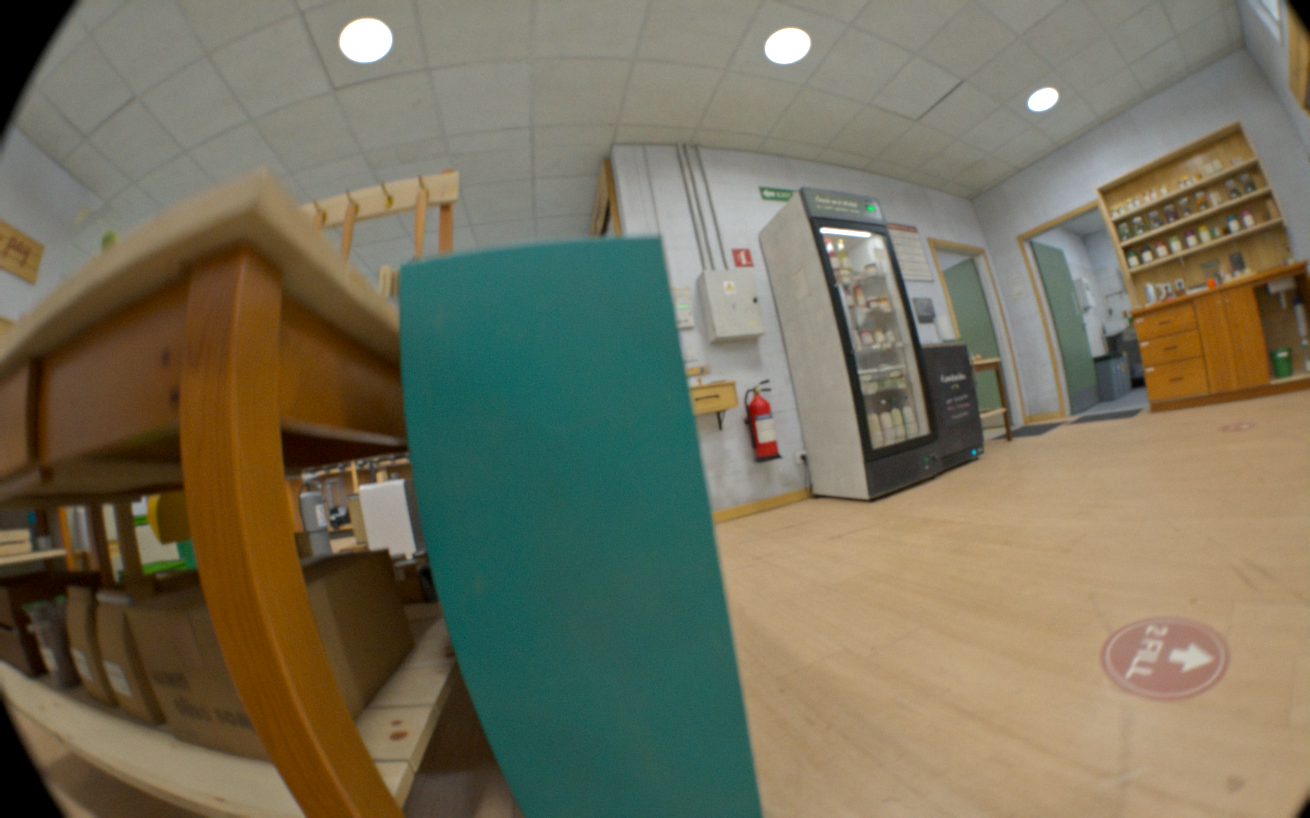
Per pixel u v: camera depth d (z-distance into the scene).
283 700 0.147
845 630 0.928
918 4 1.412
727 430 2.660
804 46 1.860
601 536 0.396
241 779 0.145
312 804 0.134
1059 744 0.325
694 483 0.429
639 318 0.431
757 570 1.550
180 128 0.832
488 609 0.355
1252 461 0.610
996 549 1.101
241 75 0.867
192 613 0.187
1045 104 2.048
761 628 1.053
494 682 0.346
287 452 0.654
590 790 0.353
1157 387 1.993
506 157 2.509
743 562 1.686
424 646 0.526
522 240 3.756
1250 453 0.662
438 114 1.886
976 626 0.741
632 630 0.393
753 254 2.869
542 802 0.335
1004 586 0.860
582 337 0.411
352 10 0.943
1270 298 0.941
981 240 3.873
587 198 3.309
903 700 0.595
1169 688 0.265
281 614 0.171
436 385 0.364
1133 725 0.262
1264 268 0.934
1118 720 0.291
